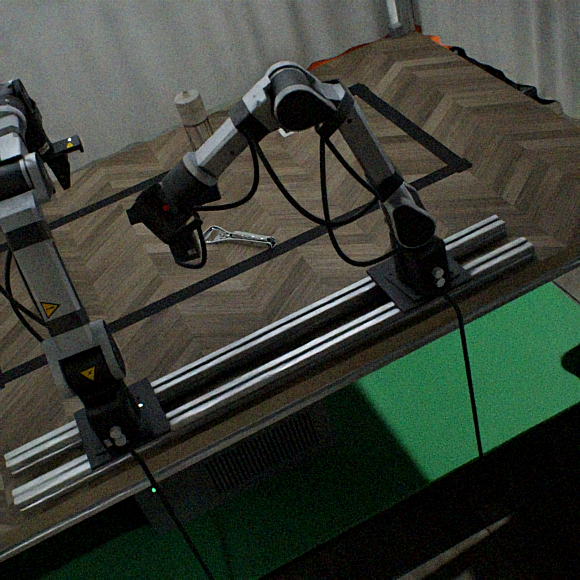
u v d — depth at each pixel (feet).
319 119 3.620
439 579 5.805
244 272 5.048
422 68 6.356
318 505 5.594
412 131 5.745
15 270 5.659
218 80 6.584
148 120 6.472
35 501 4.062
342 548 6.162
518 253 4.457
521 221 4.784
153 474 4.294
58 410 4.552
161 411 4.194
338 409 6.164
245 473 5.708
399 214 4.030
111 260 5.475
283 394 4.271
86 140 6.411
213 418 4.220
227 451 5.513
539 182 5.005
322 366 4.321
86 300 5.221
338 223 3.684
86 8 5.834
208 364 4.391
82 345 3.863
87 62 6.092
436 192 5.175
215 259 5.213
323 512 5.544
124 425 4.005
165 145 6.432
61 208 6.113
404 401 6.071
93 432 4.182
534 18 5.315
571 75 5.230
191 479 5.522
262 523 5.595
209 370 4.382
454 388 6.049
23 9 5.702
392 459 5.723
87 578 5.607
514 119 5.557
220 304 4.882
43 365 4.859
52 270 3.757
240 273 5.049
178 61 6.334
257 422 4.384
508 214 4.857
